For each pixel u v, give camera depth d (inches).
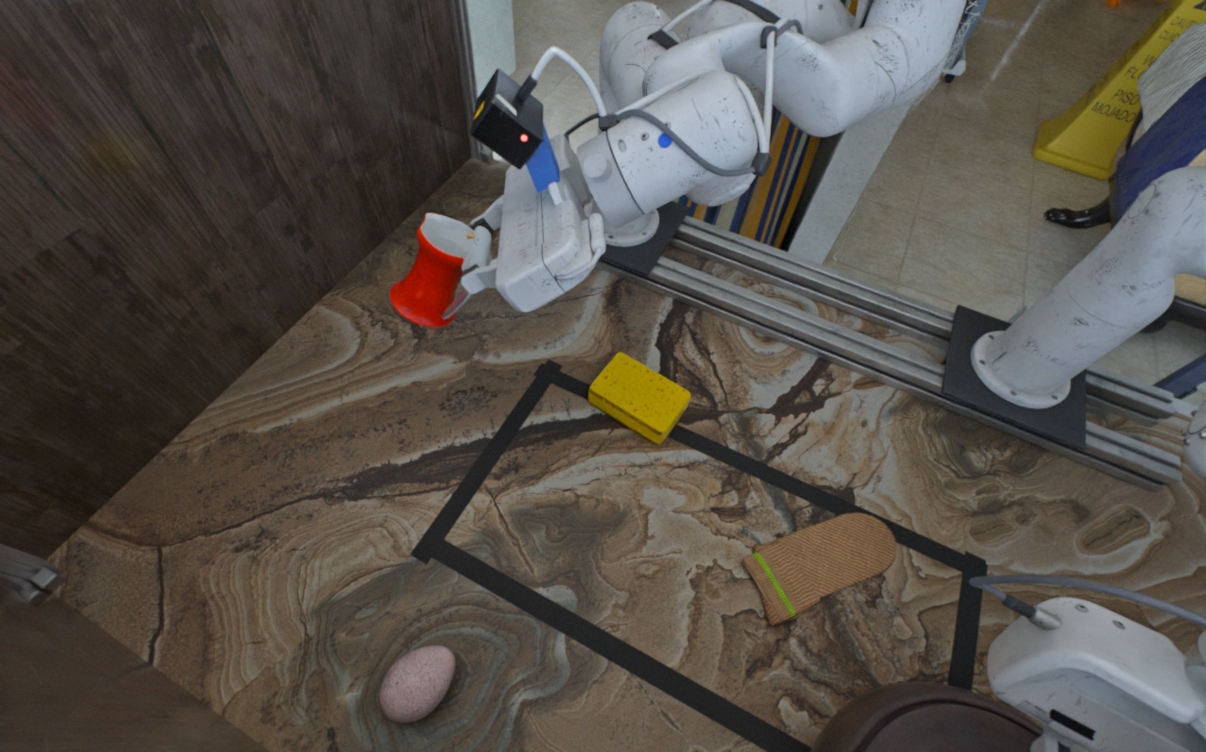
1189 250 21.12
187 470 27.36
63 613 22.20
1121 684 11.99
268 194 27.37
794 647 24.05
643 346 32.72
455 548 25.79
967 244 84.77
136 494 26.60
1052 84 112.27
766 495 27.87
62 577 24.15
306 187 29.27
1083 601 13.55
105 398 24.21
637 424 28.67
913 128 101.53
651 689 22.95
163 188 22.79
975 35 122.65
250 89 24.37
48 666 16.55
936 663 23.93
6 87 17.33
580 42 113.90
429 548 25.74
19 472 22.29
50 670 16.37
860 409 30.91
